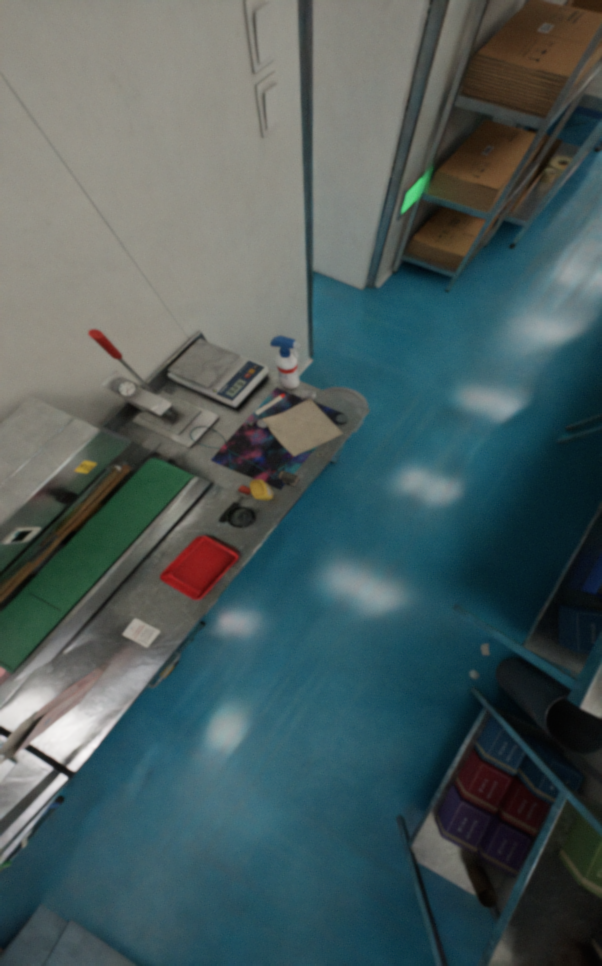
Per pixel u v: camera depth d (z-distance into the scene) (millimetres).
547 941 785
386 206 1470
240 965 1163
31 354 585
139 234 605
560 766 1100
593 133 1448
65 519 675
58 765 685
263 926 1191
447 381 1806
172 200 614
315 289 1987
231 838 1262
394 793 1298
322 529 1587
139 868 1239
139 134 504
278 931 1187
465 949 1171
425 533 1578
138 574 780
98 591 683
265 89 617
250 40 543
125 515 715
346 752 1336
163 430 861
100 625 750
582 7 1166
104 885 1226
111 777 1318
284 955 1170
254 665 1426
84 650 735
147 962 1167
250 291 997
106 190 516
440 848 1142
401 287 1987
